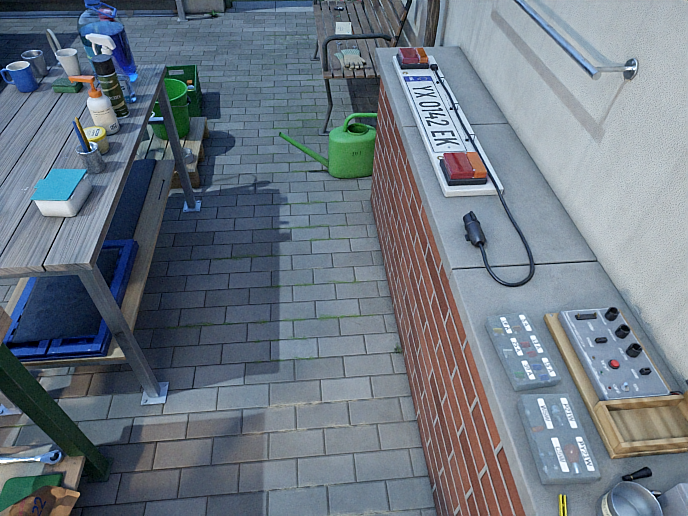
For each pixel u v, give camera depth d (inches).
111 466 63.88
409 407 70.76
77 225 52.38
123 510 60.20
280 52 158.46
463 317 42.51
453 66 76.48
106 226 53.25
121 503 60.76
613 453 32.41
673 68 36.09
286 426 68.33
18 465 56.63
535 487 31.45
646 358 36.76
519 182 55.02
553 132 53.52
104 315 55.93
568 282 44.28
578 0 47.58
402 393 72.33
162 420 68.58
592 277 44.78
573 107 49.39
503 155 58.86
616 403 33.72
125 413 69.20
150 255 75.39
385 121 81.61
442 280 52.52
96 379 72.93
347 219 100.14
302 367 75.12
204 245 93.83
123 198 84.73
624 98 41.65
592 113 46.27
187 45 160.89
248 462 64.68
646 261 40.00
